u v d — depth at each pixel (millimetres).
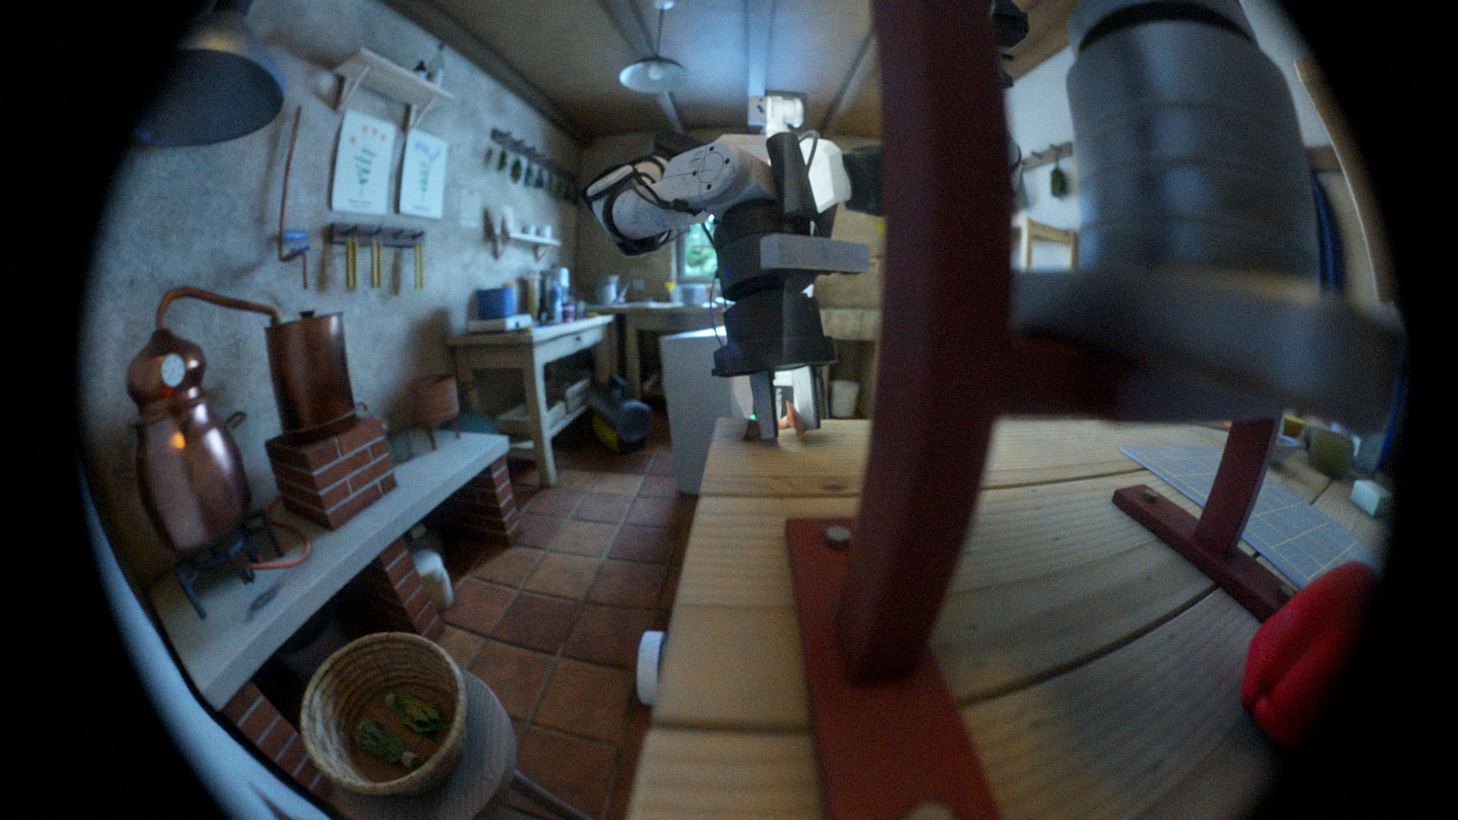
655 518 1689
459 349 1688
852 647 113
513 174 1956
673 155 674
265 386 634
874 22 83
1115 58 61
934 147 68
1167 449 299
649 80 1430
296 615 364
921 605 98
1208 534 126
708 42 1619
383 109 889
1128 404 69
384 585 712
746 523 236
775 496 273
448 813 185
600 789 529
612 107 2391
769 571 192
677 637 146
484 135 1643
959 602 158
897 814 60
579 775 553
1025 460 315
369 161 921
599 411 2372
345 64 558
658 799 74
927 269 77
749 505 258
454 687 321
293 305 730
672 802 74
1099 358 77
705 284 3422
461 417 1483
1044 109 1339
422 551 994
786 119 692
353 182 875
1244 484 102
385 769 194
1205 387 67
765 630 152
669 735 99
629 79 1369
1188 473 234
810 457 335
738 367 333
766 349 338
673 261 3258
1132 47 52
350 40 554
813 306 366
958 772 68
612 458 2295
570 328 2027
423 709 290
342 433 702
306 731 140
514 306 2015
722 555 204
